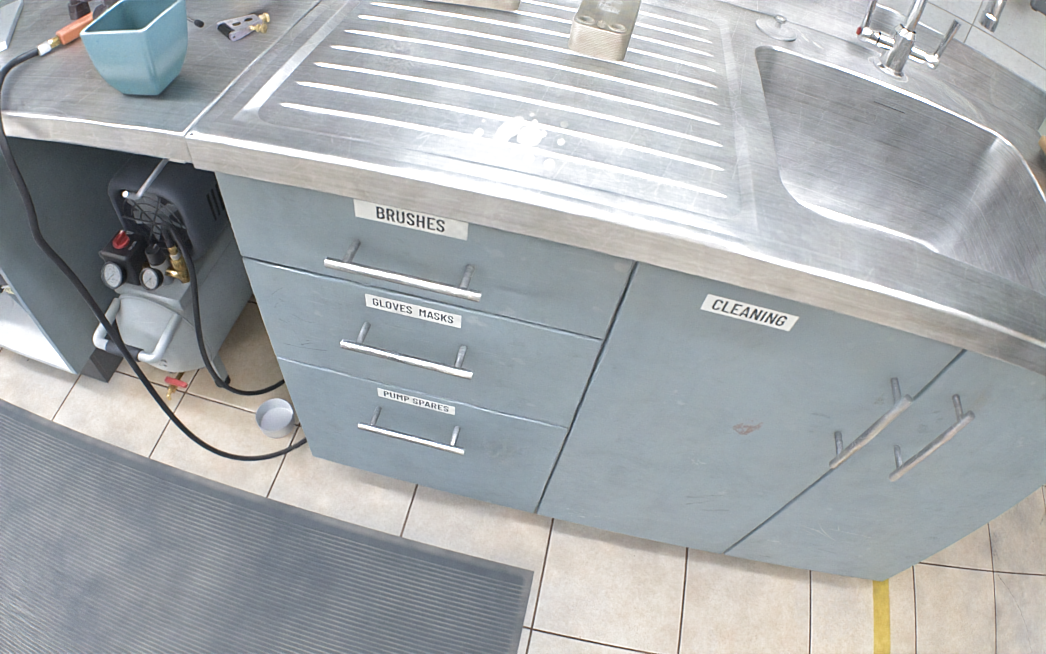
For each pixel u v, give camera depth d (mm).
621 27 691
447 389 847
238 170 570
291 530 1183
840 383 649
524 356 745
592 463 927
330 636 1068
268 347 1448
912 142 837
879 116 824
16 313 1282
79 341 1206
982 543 1272
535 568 1190
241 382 1382
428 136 580
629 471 922
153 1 555
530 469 991
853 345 597
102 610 1029
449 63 666
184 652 1010
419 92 627
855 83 798
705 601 1172
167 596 1069
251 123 563
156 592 1070
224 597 1086
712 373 688
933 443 633
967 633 1126
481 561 1188
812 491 855
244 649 1033
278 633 1059
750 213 549
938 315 507
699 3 856
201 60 632
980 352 527
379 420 973
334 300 741
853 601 1181
